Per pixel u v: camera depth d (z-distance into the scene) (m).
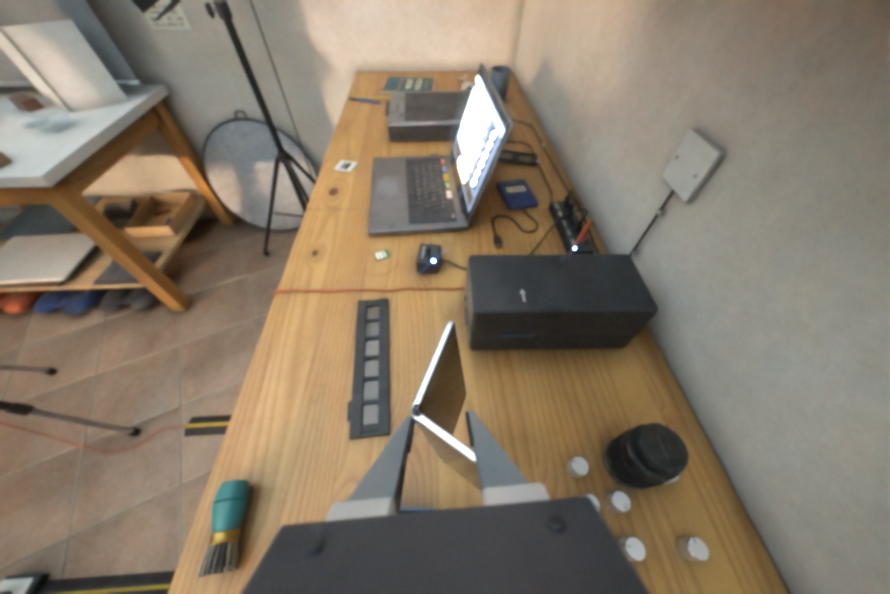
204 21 1.214
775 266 0.357
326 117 1.506
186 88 1.382
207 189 1.666
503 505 0.112
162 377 1.282
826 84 0.305
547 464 0.427
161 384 1.263
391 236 0.709
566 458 0.432
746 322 0.393
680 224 0.491
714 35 0.421
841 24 0.293
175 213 1.641
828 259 0.309
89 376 1.282
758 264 0.376
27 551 0.940
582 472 0.404
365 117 1.086
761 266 0.372
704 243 0.449
